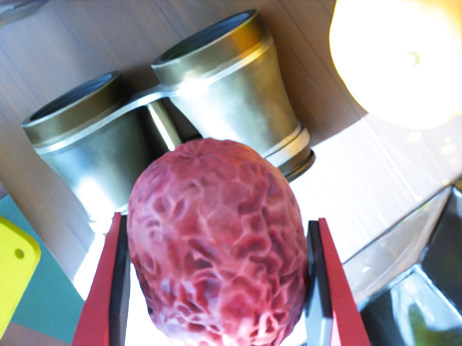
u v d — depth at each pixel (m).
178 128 0.431
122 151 0.407
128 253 0.203
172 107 0.429
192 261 0.183
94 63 0.435
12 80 0.451
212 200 0.179
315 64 0.402
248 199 0.181
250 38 0.374
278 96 0.385
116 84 0.407
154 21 0.419
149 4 0.418
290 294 0.192
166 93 0.389
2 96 0.455
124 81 0.414
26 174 0.464
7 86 0.453
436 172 0.399
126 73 0.431
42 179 0.462
